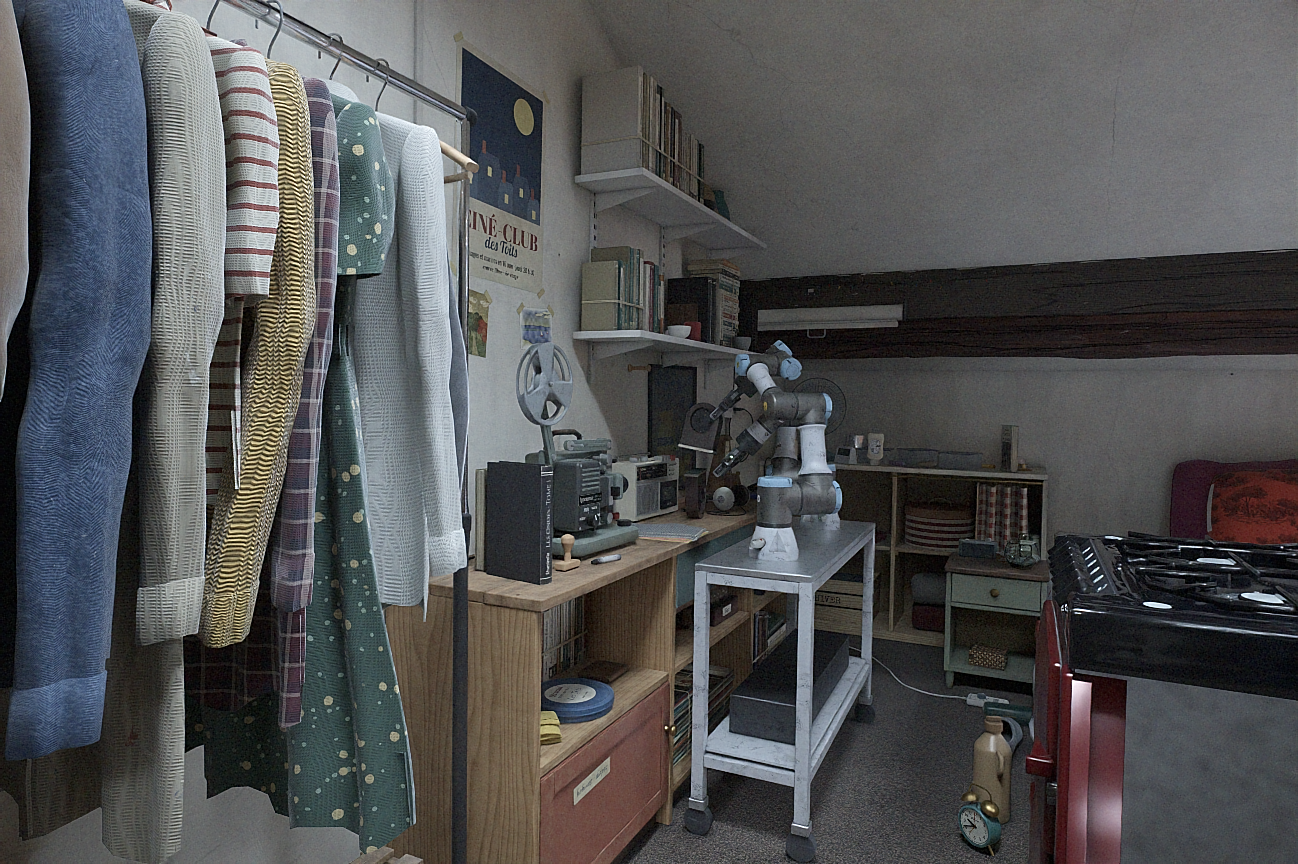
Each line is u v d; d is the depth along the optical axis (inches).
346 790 37.65
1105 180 97.08
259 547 31.68
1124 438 137.33
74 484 23.94
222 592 30.30
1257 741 33.06
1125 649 34.34
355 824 37.77
